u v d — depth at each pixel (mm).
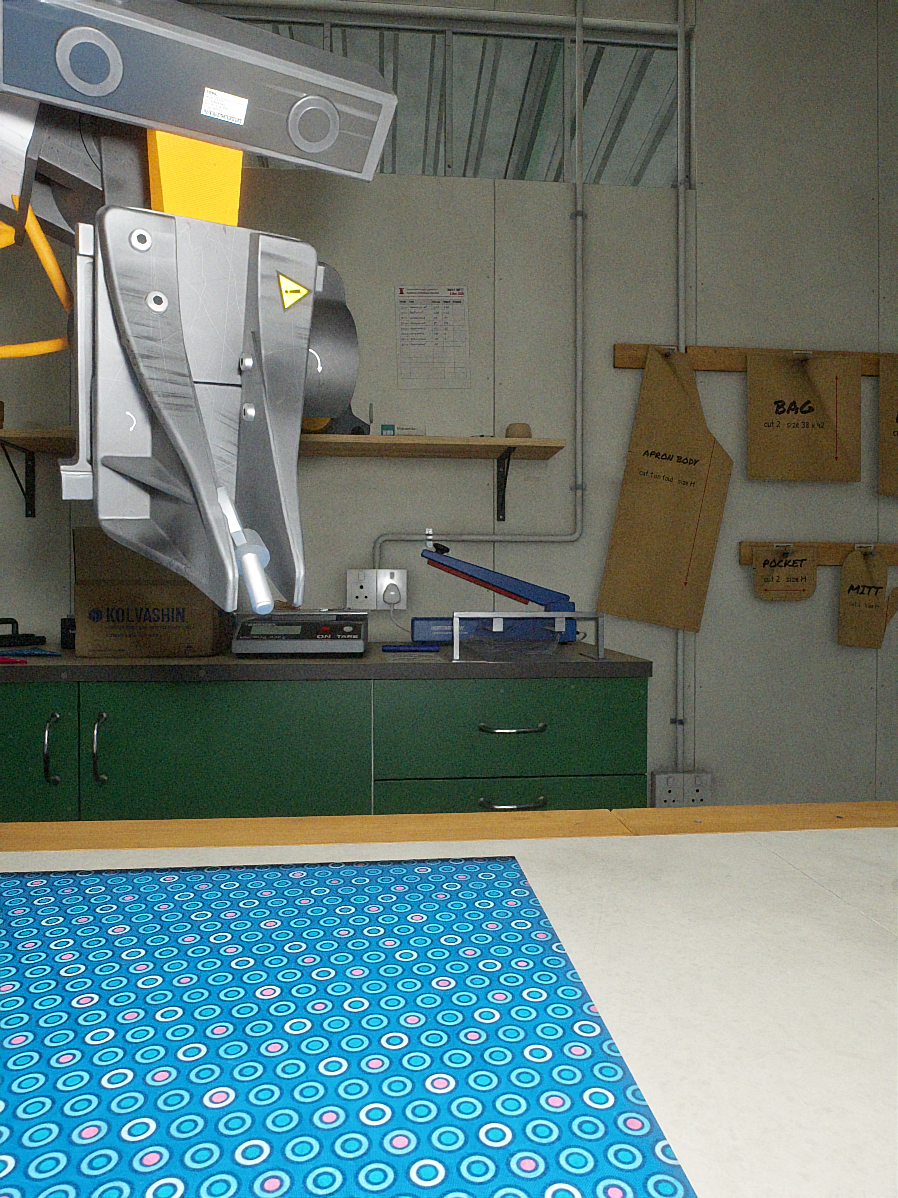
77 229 232
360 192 2164
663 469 2221
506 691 1604
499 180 2199
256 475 247
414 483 2187
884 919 353
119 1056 247
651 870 417
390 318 2175
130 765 1537
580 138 2197
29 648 1905
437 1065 244
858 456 2274
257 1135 212
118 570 1659
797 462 2257
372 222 2168
